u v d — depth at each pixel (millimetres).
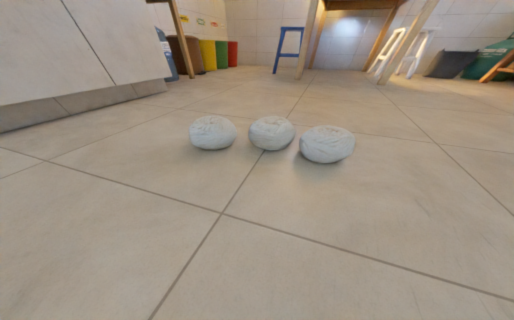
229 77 1420
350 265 205
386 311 169
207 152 417
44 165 362
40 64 472
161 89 933
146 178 332
